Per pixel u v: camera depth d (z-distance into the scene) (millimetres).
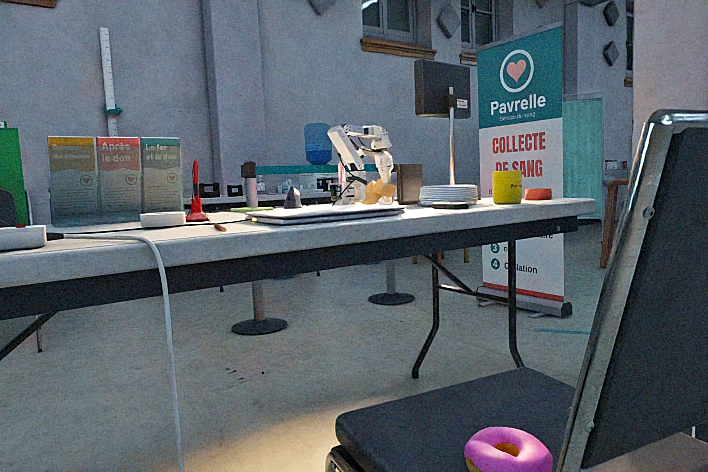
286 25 4984
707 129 315
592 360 355
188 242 842
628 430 401
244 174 2804
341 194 1413
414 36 6250
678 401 421
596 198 5675
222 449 1586
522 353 2324
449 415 772
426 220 1142
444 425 741
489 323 2816
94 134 4086
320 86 5244
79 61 3994
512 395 832
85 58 4017
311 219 1030
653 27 1461
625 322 350
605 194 8125
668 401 414
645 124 306
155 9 4289
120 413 1872
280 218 1010
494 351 2366
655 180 309
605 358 351
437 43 6127
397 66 5801
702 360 415
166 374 2246
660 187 319
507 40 2989
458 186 1429
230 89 4478
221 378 2173
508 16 6939
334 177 4905
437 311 1942
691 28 1382
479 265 4652
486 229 1309
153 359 2451
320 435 1648
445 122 6283
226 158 4497
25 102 3810
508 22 6948
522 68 2931
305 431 1679
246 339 2708
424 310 3150
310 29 5137
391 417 773
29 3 3771
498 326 2754
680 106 1422
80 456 1579
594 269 4237
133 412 1876
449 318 2949
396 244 1141
